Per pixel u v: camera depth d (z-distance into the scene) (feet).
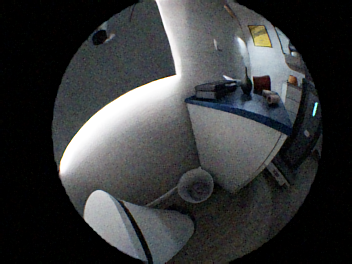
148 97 0.897
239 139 0.744
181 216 1.134
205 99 0.915
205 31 0.796
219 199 1.686
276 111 0.405
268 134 0.439
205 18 0.553
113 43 0.189
